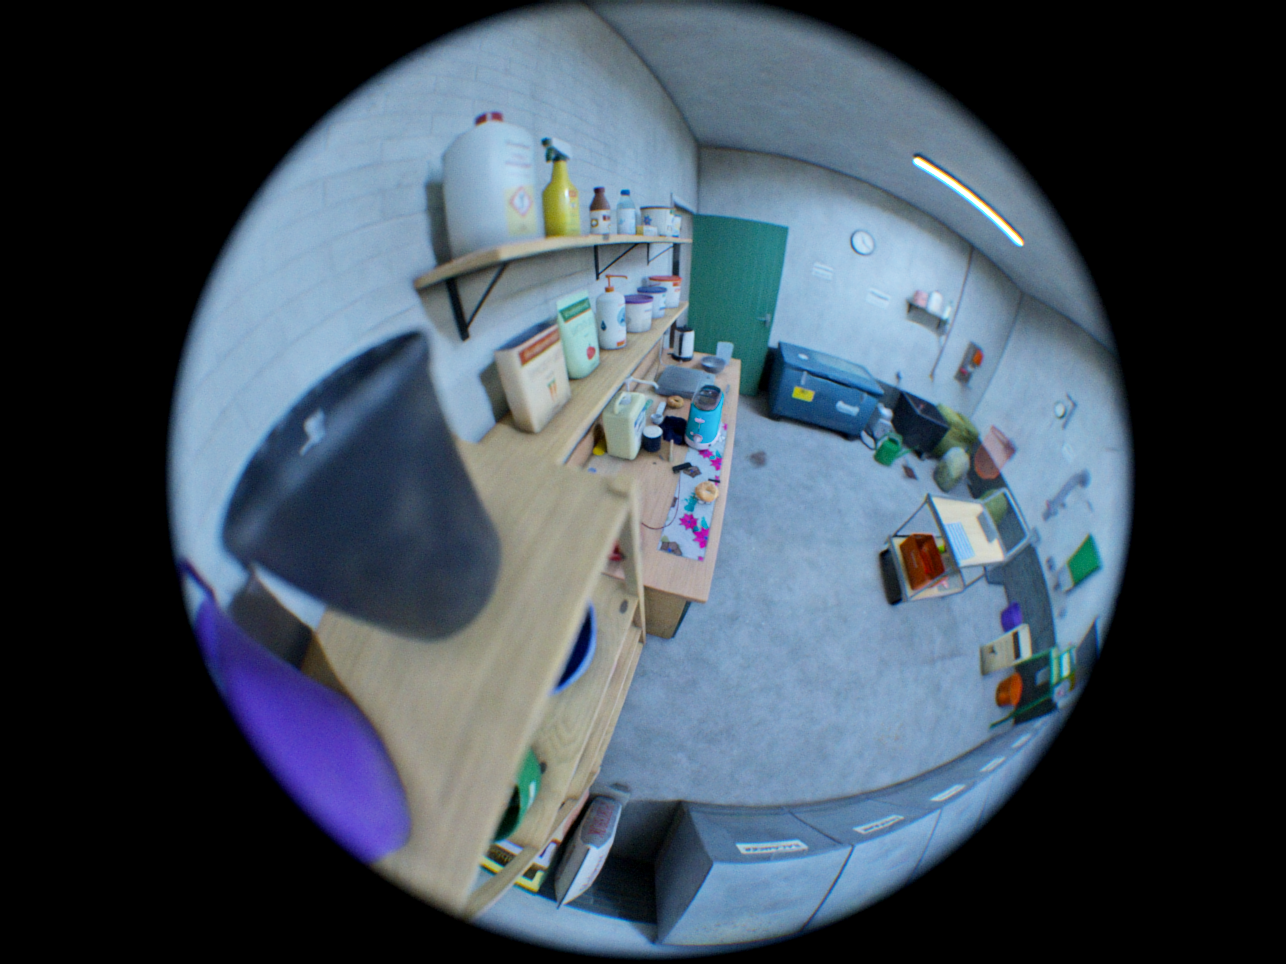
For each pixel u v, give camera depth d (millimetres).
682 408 1477
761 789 765
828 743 891
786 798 684
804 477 2358
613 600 689
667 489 1092
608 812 569
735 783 821
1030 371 902
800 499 2183
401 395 122
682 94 576
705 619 1548
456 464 207
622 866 379
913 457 2609
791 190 1589
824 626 1442
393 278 250
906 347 2241
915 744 638
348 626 198
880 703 977
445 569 187
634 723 1116
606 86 298
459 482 210
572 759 394
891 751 688
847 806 418
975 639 986
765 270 2178
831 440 2749
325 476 75
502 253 250
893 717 869
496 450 447
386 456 116
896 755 647
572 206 420
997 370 1546
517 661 227
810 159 1177
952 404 2322
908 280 1695
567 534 338
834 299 2296
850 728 921
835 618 1468
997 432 1670
